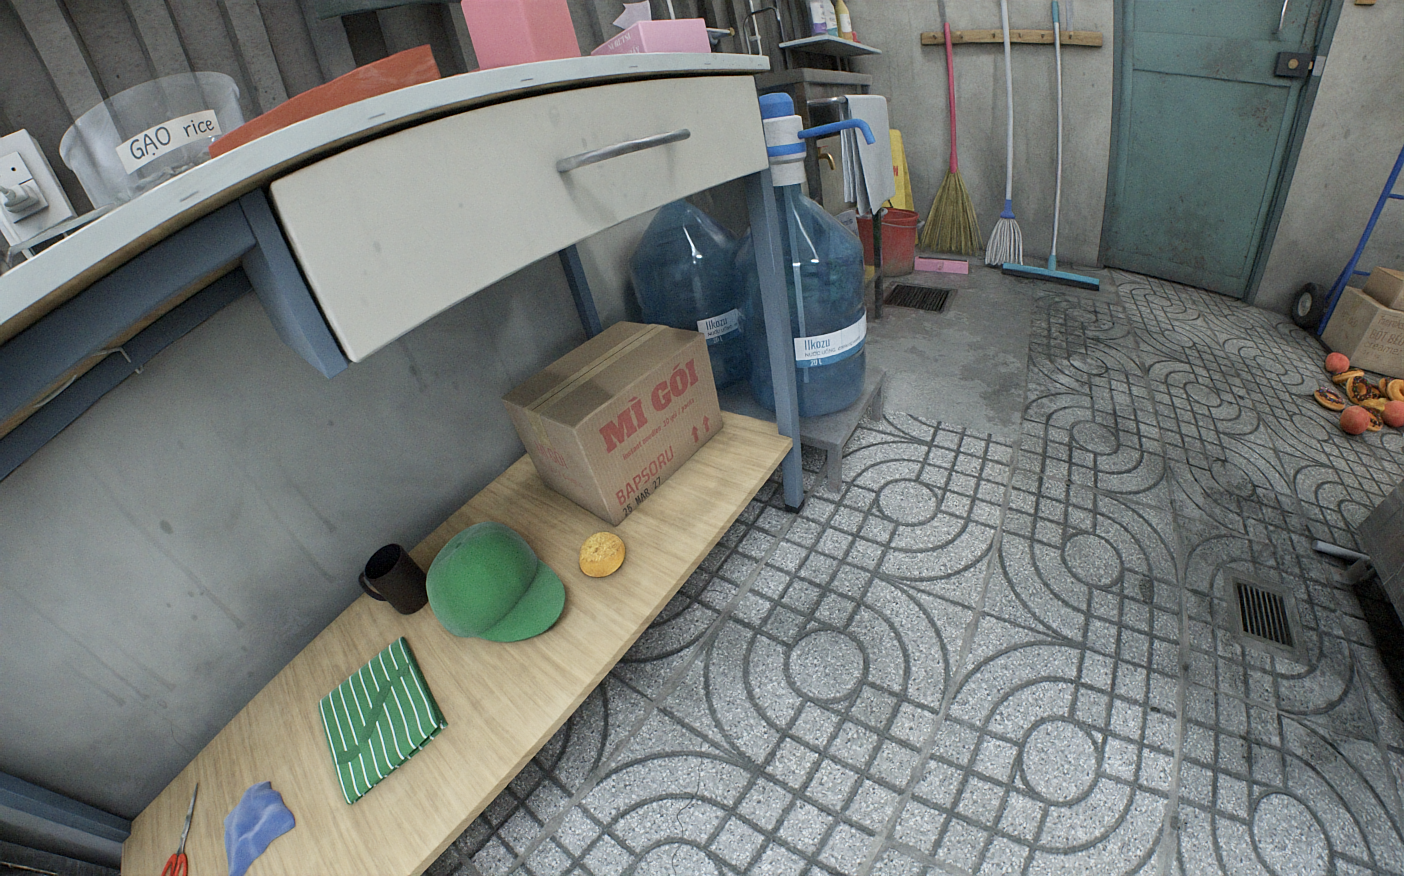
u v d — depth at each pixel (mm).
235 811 379
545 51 337
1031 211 1683
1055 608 620
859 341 852
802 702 635
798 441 840
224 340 478
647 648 769
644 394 700
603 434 660
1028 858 364
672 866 482
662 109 370
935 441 1004
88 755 317
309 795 424
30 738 249
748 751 595
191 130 232
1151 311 1239
